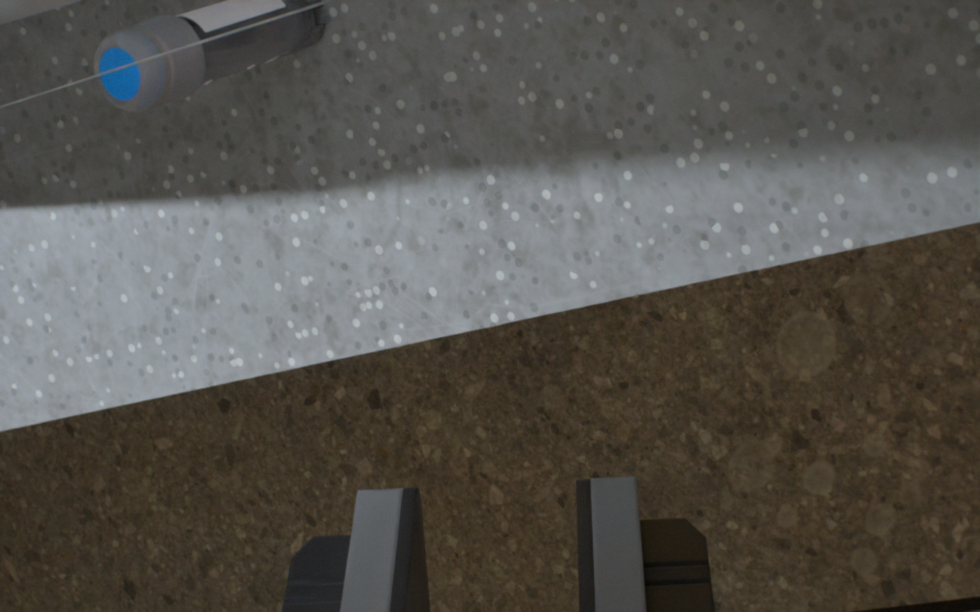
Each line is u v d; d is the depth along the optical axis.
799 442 1.534
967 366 1.461
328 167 0.494
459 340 1.647
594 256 0.468
